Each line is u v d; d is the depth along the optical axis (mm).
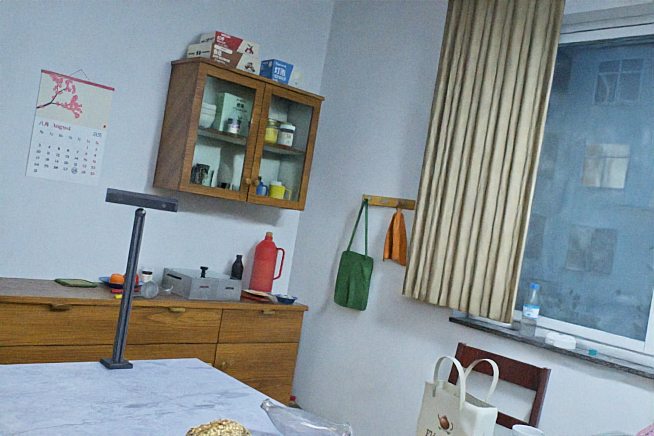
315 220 3647
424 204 2945
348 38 3619
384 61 3382
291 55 3598
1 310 2356
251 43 3146
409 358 3025
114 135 2984
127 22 2966
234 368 3070
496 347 2687
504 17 2732
